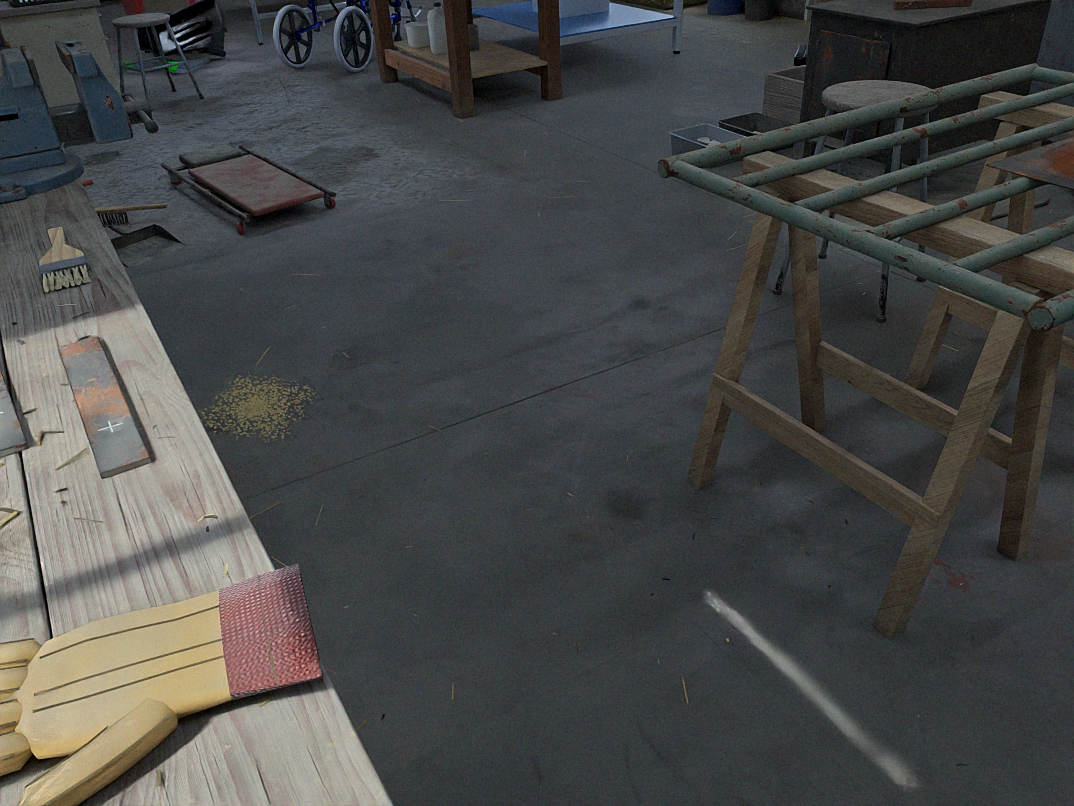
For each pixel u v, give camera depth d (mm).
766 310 2808
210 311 2987
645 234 3369
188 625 533
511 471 2167
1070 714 1520
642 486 2094
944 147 3278
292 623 529
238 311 2977
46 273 1030
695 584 1819
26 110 1279
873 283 2933
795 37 6194
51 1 4349
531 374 2547
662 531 1959
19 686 505
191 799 462
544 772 1473
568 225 3481
